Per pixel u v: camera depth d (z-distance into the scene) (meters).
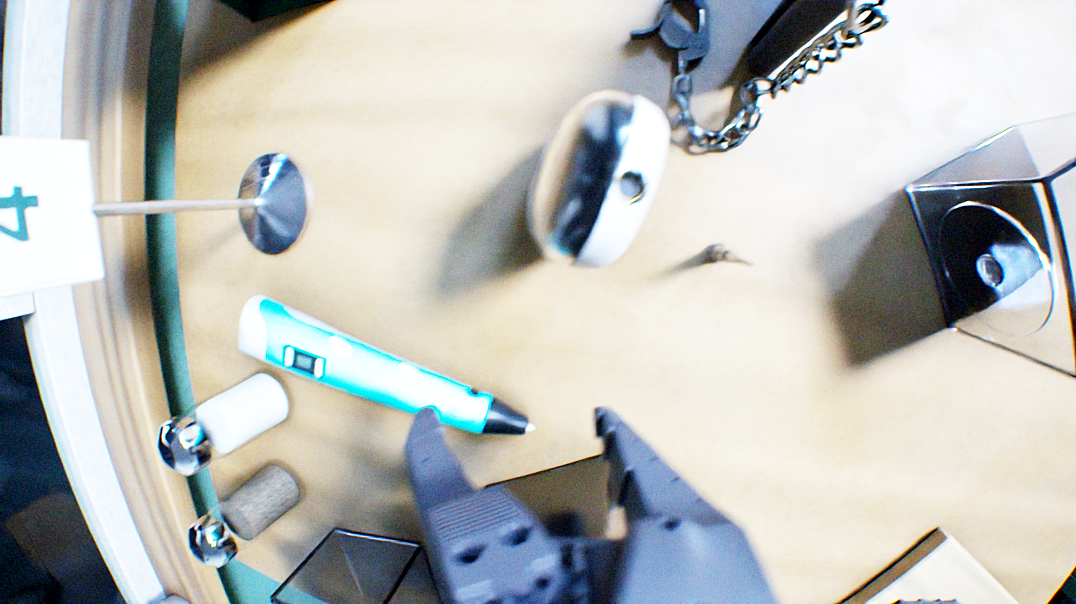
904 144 0.137
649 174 0.087
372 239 0.212
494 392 0.215
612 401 0.201
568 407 0.207
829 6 0.083
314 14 0.188
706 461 0.196
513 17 0.167
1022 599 0.159
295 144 0.210
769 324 0.173
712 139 0.161
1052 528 0.146
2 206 0.086
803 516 0.189
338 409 0.246
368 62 0.189
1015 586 0.159
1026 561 0.154
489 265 0.200
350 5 0.183
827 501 0.184
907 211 0.144
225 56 0.208
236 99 0.213
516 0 0.165
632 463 0.111
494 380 0.214
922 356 0.155
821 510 0.186
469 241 0.199
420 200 0.200
